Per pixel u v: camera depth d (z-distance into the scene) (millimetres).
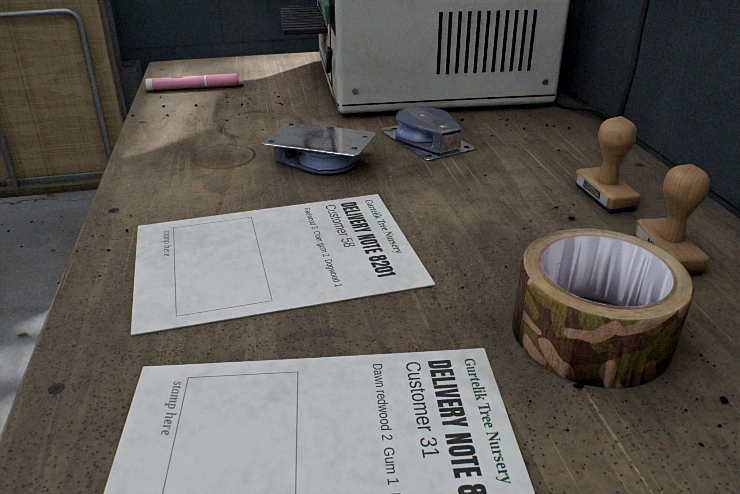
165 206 560
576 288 436
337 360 385
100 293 448
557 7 707
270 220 534
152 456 322
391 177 608
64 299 441
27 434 336
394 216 542
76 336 407
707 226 526
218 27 2847
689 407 351
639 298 414
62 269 2101
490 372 375
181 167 631
